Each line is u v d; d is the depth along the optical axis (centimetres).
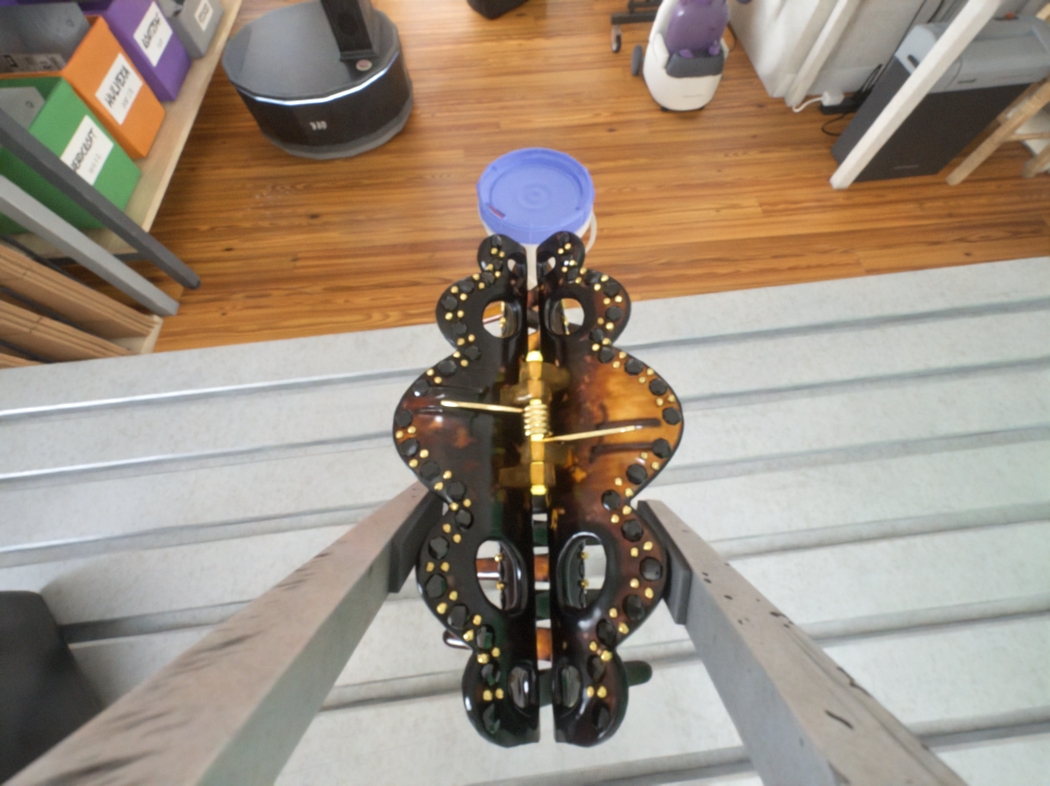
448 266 127.9
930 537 21.3
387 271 127.6
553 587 8.6
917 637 19.5
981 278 28.1
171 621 21.4
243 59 133.6
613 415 8.7
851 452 24.5
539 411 8.8
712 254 127.8
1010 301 27.4
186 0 152.2
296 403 25.2
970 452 23.1
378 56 132.8
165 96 134.9
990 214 132.3
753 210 135.3
